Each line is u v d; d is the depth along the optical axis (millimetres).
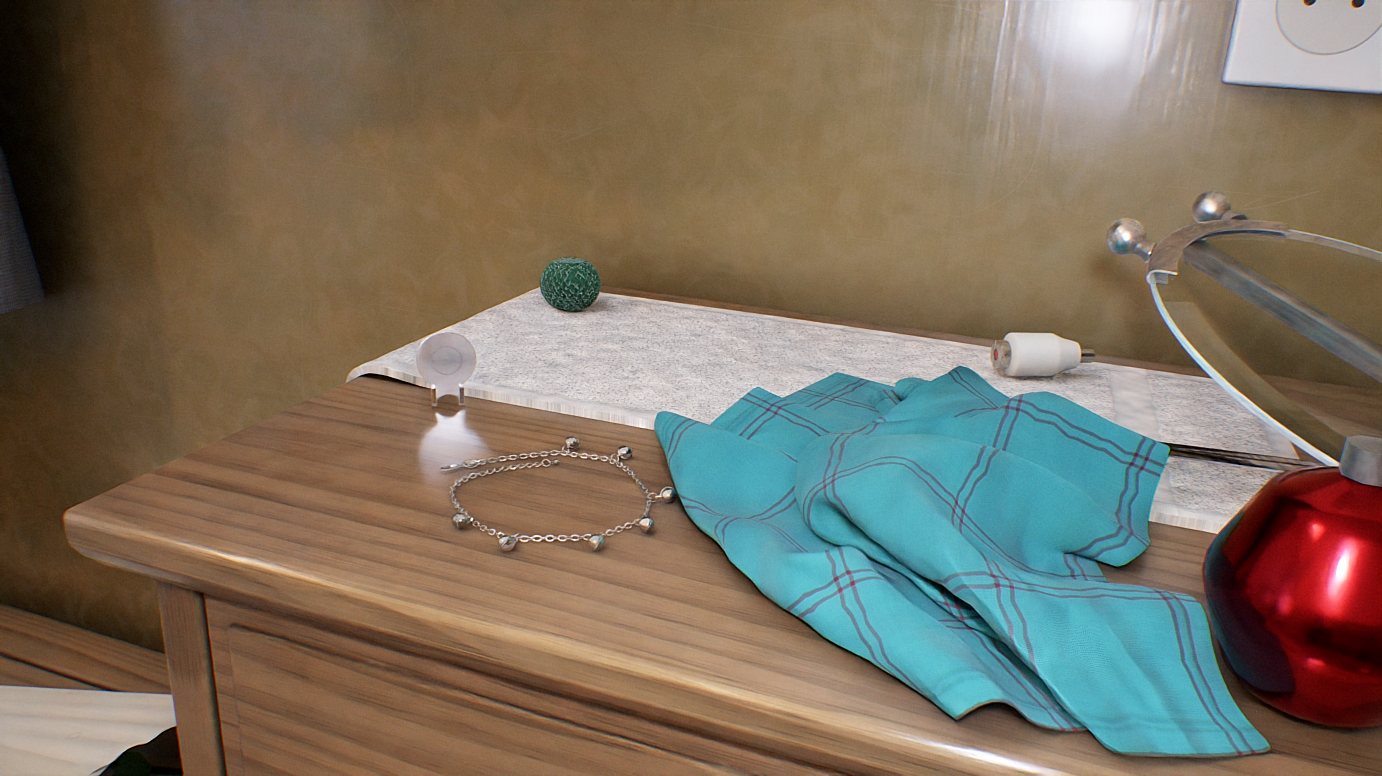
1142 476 371
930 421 380
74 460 930
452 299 736
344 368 789
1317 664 237
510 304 586
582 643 281
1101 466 374
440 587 304
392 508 351
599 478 383
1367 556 232
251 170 763
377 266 750
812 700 261
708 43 617
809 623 286
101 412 899
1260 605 244
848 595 277
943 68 575
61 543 973
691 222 655
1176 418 465
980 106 575
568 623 289
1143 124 549
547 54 655
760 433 416
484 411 442
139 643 977
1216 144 540
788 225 634
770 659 278
